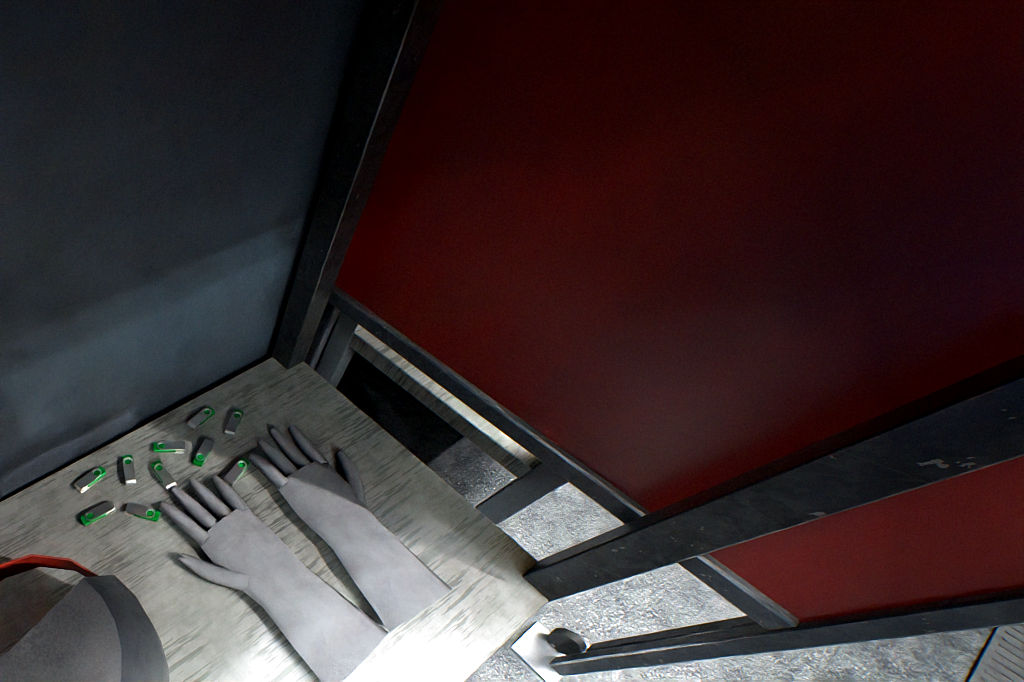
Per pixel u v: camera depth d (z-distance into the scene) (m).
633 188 0.375
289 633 0.514
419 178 0.508
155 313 0.549
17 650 0.262
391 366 0.762
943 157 0.266
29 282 0.420
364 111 0.441
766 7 0.287
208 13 0.337
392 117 0.447
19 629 0.537
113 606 0.307
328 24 0.398
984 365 0.288
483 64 0.413
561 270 0.443
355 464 0.653
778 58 0.293
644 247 0.387
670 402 0.426
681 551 0.408
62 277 0.436
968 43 0.245
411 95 0.473
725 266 0.356
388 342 0.642
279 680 0.508
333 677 0.488
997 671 0.694
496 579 0.566
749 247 0.341
